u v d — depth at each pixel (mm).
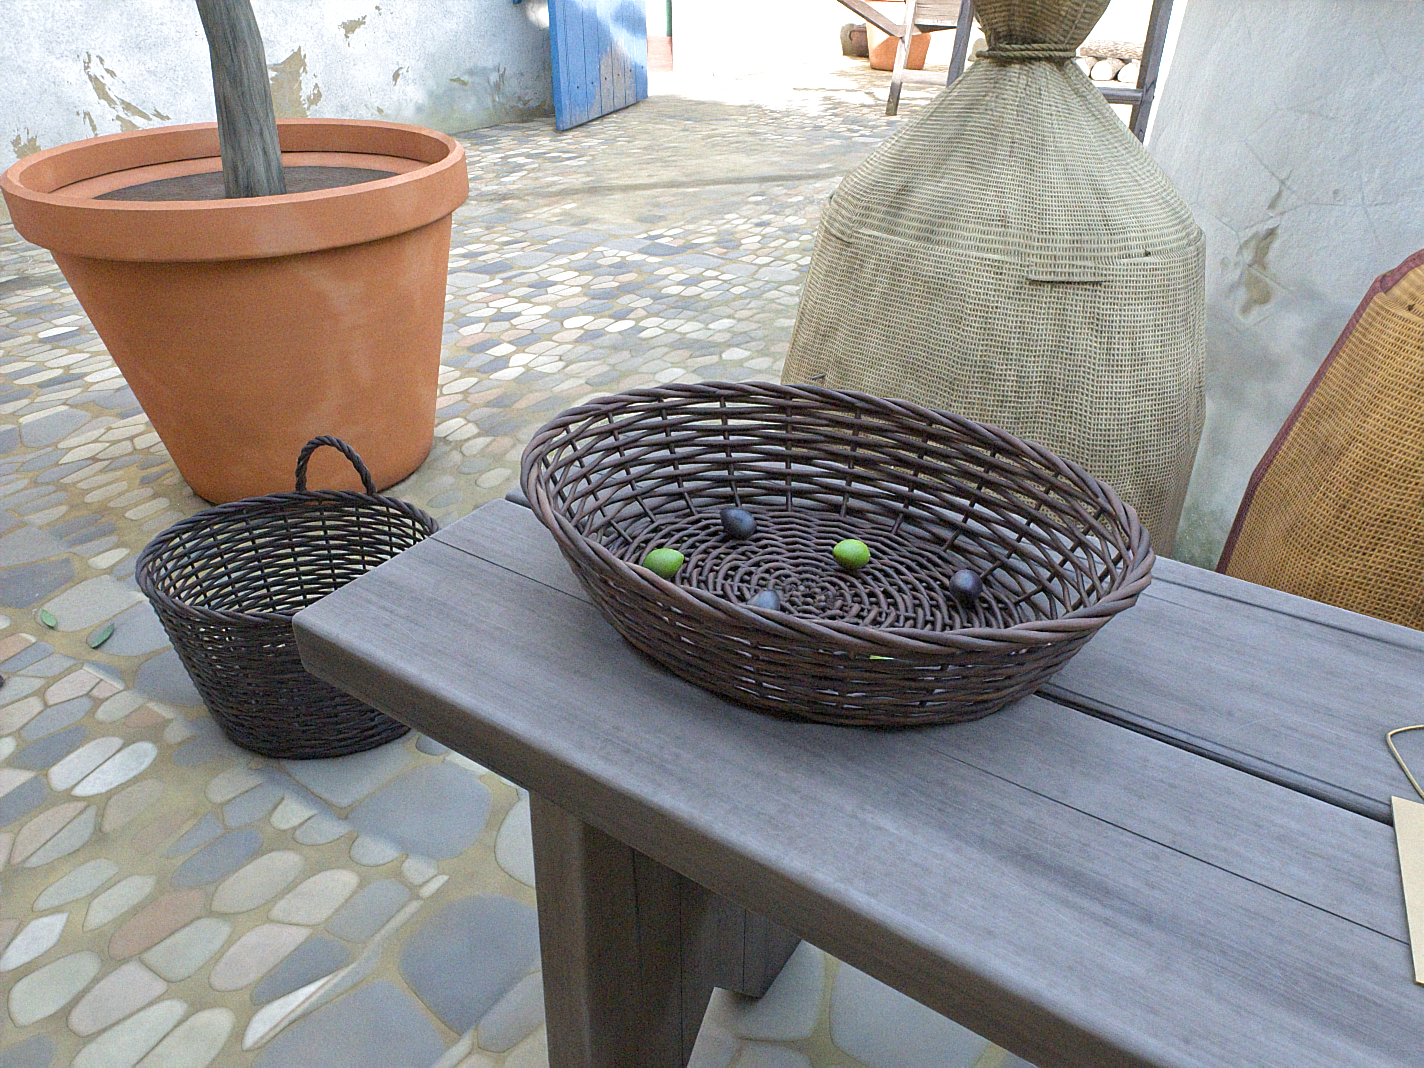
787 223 2900
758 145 3894
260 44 1312
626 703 445
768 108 4654
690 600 393
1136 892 360
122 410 1778
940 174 825
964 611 496
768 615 383
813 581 519
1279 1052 310
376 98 3721
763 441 579
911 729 432
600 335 2113
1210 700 449
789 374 968
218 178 1544
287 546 1142
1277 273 1164
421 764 1041
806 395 568
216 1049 778
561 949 542
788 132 4135
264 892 904
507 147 3825
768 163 3609
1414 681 462
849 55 6488
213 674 985
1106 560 449
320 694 989
